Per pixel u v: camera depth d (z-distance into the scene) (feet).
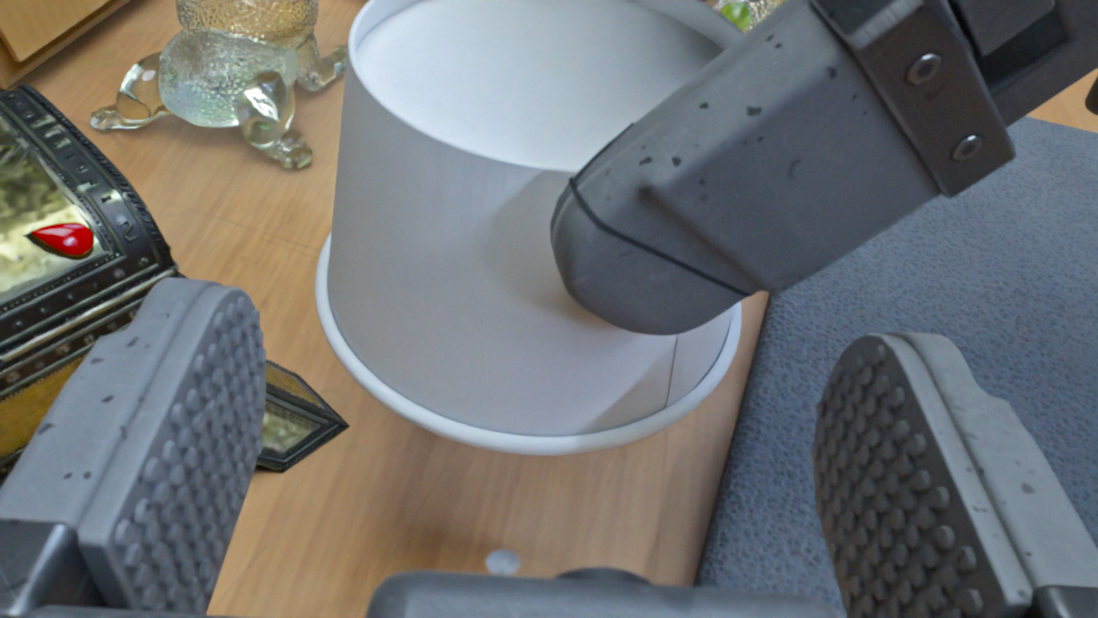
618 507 0.815
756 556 0.716
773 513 0.745
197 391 0.358
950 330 0.909
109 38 1.343
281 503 0.800
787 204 0.377
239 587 0.742
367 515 0.796
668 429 0.880
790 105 0.329
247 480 0.435
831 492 0.444
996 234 1.022
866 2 0.311
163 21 1.387
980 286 0.958
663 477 0.840
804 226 0.394
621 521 0.805
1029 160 1.131
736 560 0.713
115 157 1.140
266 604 0.733
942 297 0.943
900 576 0.367
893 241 1.004
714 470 0.849
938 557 0.336
